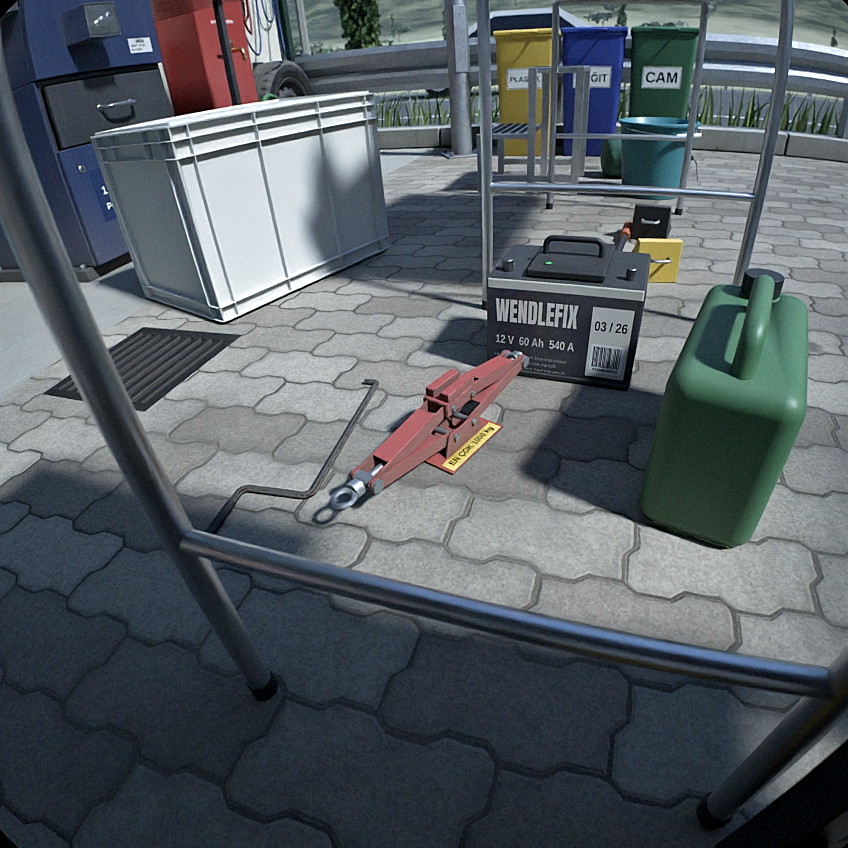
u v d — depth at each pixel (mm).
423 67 3048
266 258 1179
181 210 1004
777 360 476
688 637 467
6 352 1140
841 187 2017
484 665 463
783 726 250
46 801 366
